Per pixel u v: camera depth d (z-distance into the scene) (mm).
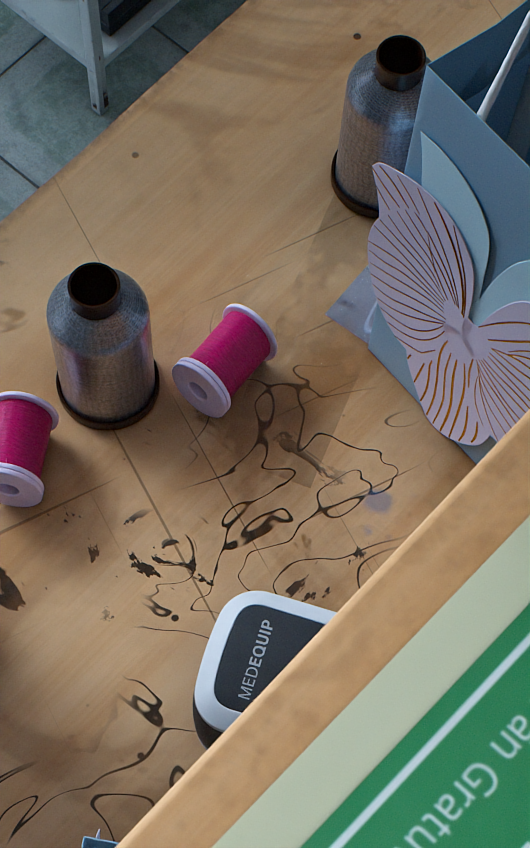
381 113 546
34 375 580
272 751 141
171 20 1673
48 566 556
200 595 554
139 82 1647
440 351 529
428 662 143
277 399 578
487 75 452
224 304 591
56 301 519
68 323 515
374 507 565
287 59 626
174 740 537
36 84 1645
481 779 140
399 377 577
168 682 544
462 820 138
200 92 621
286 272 595
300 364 583
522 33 391
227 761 141
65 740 537
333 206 605
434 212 469
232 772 140
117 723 539
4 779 532
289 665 144
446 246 477
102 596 553
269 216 603
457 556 147
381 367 583
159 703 541
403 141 557
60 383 565
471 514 149
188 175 608
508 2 636
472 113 420
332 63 626
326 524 563
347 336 587
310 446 573
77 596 553
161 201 604
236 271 595
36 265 595
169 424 575
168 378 581
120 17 1554
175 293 592
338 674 143
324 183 608
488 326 488
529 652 143
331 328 588
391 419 577
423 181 465
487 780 140
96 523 562
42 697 541
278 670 485
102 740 537
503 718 141
